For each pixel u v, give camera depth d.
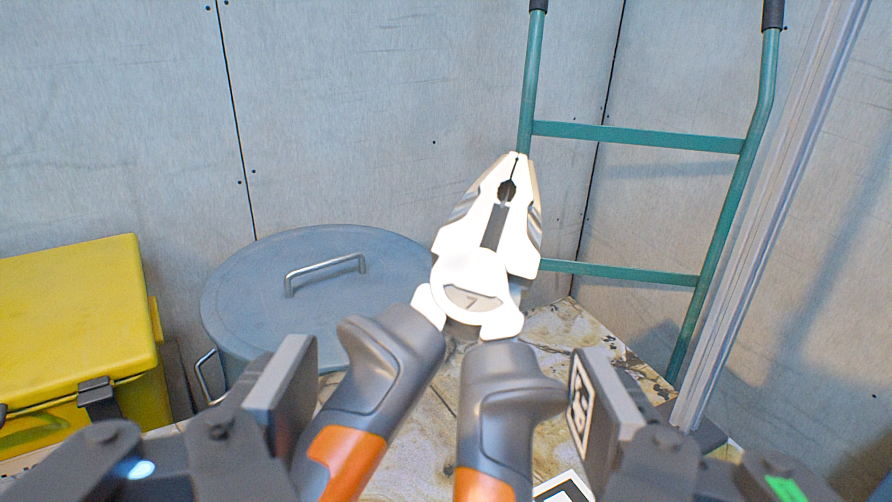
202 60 0.903
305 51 0.981
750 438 1.275
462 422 0.133
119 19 0.818
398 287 0.918
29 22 0.765
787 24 0.988
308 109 1.036
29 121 0.821
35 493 0.080
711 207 1.223
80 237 0.938
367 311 0.861
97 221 0.940
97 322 0.733
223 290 0.890
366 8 0.999
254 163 1.033
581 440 0.131
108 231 0.957
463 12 1.099
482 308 0.151
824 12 0.326
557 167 1.449
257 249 0.995
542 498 0.464
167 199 0.983
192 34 0.877
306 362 0.132
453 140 1.239
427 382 0.141
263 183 1.061
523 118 0.935
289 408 0.118
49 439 0.682
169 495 0.094
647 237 1.410
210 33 0.890
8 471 0.675
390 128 1.143
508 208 0.171
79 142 0.869
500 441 0.129
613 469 0.112
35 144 0.839
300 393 0.128
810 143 0.364
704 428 0.520
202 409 1.245
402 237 1.049
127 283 0.809
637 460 0.097
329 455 0.122
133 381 0.701
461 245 0.162
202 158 0.979
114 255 0.869
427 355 0.138
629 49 1.316
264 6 0.912
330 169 1.119
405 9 1.036
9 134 0.816
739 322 0.447
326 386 0.561
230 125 0.977
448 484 0.472
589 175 1.529
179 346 1.138
